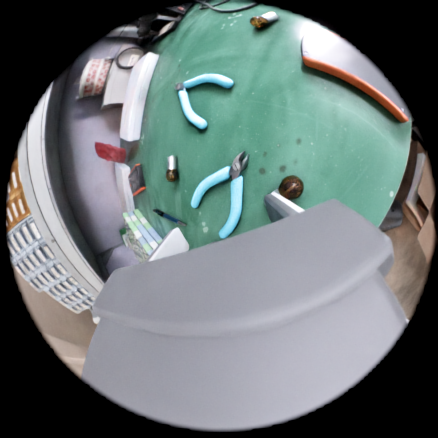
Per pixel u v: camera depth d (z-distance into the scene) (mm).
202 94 136
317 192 108
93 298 436
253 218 165
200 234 244
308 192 114
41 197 78
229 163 157
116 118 330
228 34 60
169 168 207
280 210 63
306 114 84
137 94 186
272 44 51
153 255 70
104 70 98
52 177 148
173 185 245
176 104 169
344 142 72
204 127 151
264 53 65
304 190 116
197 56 104
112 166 442
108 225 554
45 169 71
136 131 258
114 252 624
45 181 79
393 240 363
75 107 145
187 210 243
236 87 109
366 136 53
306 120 87
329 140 82
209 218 214
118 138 394
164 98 179
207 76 108
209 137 160
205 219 221
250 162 141
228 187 171
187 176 212
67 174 263
